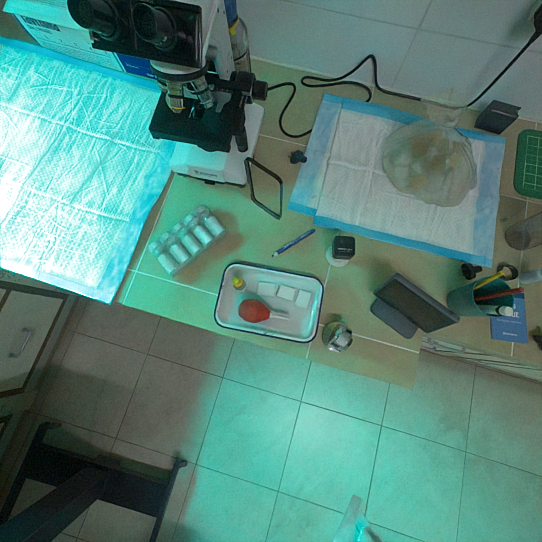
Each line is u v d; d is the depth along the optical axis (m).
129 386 1.389
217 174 0.596
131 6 0.315
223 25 0.461
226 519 1.264
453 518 1.261
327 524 1.257
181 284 0.605
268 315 0.553
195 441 1.334
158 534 1.254
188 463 1.313
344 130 0.669
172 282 0.606
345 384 1.386
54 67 0.723
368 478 1.296
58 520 0.955
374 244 0.622
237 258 0.616
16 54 0.733
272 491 1.286
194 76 0.396
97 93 0.705
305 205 0.640
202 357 1.418
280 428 1.344
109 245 0.620
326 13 0.598
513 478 1.294
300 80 0.719
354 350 0.572
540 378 1.199
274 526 1.257
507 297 0.510
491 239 0.618
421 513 1.265
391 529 1.253
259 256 0.617
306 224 0.633
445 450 1.319
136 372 1.404
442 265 0.610
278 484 1.292
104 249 0.619
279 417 1.355
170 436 1.339
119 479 1.213
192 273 0.609
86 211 0.636
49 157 0.665
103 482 1.190
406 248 0.619
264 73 0.724
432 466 1.305
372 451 1.320
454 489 1.285
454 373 1.394
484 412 1.355
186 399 1.375
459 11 0.536
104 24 0.295
